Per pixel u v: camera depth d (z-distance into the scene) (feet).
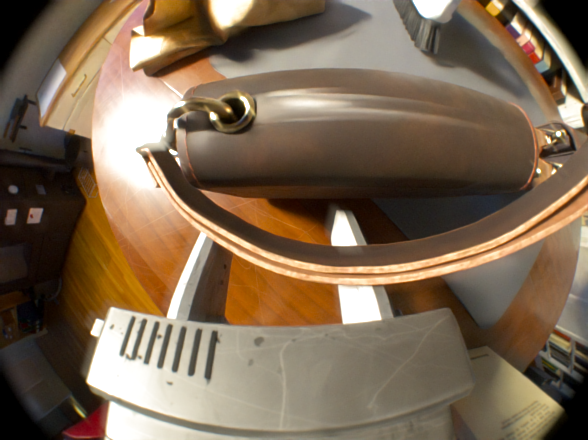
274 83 0.204
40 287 2.759
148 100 0.580
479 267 0.551
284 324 0.601
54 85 1.331
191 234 0.598
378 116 0.197
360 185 0.253
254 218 0.586
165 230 0.601
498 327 0.570
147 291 0.619
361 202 0.571
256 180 0.246
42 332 3.457
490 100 0.190
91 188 3.223
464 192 0.320
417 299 0.579
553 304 0.544
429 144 0.200
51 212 2.331
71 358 3.677
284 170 0.229
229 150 0.216
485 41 0.483
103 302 3.366
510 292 0.548
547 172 0.265
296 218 0.581
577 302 0.970
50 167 2.237
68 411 4.287
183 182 0.293
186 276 0.213
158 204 0.598
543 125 0.255
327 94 0.198
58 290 3.238
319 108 0.199
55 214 2.452
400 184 0.244
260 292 0.598
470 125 0.188
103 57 1.618
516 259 0.540
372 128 0.200
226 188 0.284
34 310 3.144
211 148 0.215
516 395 0.267
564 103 0.536
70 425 3.898
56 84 1.328
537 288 0.549
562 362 1.567
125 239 0.612
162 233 0.602
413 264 0.175
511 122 0.181
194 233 0.597
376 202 0.557
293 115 0.202
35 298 2.564
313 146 0.211
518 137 0.181
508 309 0.563
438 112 0.190
